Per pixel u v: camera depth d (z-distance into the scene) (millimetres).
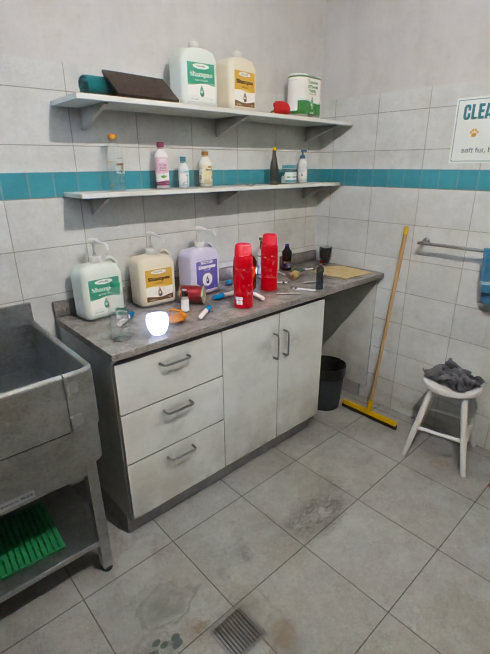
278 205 2610
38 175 1665
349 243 2736
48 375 1779
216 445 2000
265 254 2152
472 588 1602
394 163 2384
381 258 2593
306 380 2368
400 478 2182
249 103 2036
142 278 1910
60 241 1790
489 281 2088
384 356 2751
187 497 2059
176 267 2223
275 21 2243
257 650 1401
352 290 2783
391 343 2689
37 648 1405
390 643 1418
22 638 1435
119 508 1876
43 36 1558
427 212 2315
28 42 1532
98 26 1675
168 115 1968
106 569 1679
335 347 3010
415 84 2203
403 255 2482
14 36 1499
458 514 1950
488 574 1657
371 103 2395
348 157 2588
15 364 1782
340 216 2736
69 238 1812
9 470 1269
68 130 1695
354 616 1507
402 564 1705
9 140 1567
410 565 1701
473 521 1910
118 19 1718
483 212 2108
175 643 1421
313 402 2478
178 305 1999
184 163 1966
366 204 2577
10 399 1217
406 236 2417
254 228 2525
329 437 2520
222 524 1907
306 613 1519
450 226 2244
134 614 1518
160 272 1957
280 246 2719
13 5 1472
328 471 2237
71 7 1594
